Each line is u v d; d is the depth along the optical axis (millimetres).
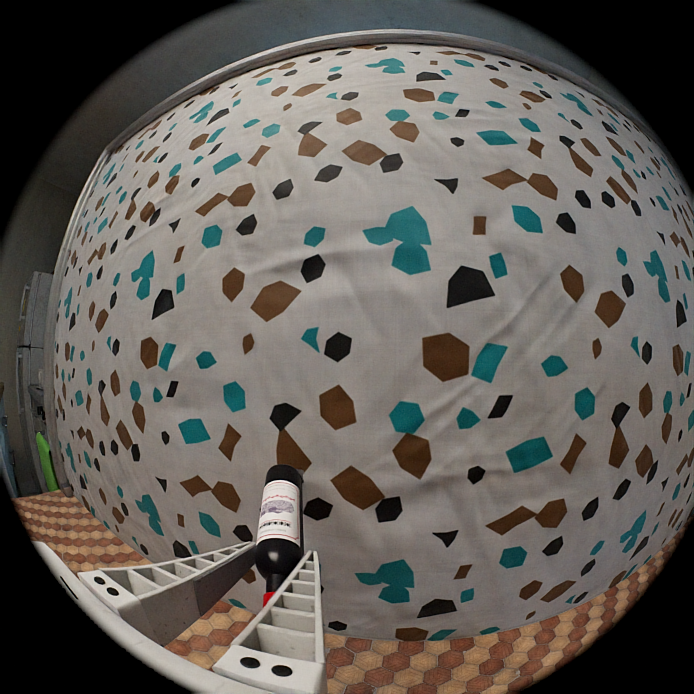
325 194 242
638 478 165
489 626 183
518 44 349
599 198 189
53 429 334
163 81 533
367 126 240
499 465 202
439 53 230
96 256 322
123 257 299
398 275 226
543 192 204
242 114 277
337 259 236
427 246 223
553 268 201
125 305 289
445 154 223
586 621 108
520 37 284
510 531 195
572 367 194
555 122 198
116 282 298
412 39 230
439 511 209
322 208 242
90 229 343
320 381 233
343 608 217
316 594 67
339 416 228
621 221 182
